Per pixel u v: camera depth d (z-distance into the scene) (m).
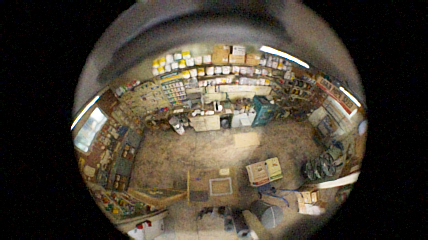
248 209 1.211
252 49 1.356
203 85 1.915
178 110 2.376
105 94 0.954
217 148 2.443
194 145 2.520
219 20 0.173
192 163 2.119
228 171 1.266
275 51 0.663
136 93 1.743
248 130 2.855
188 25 0.176
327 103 1.718
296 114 3.056
